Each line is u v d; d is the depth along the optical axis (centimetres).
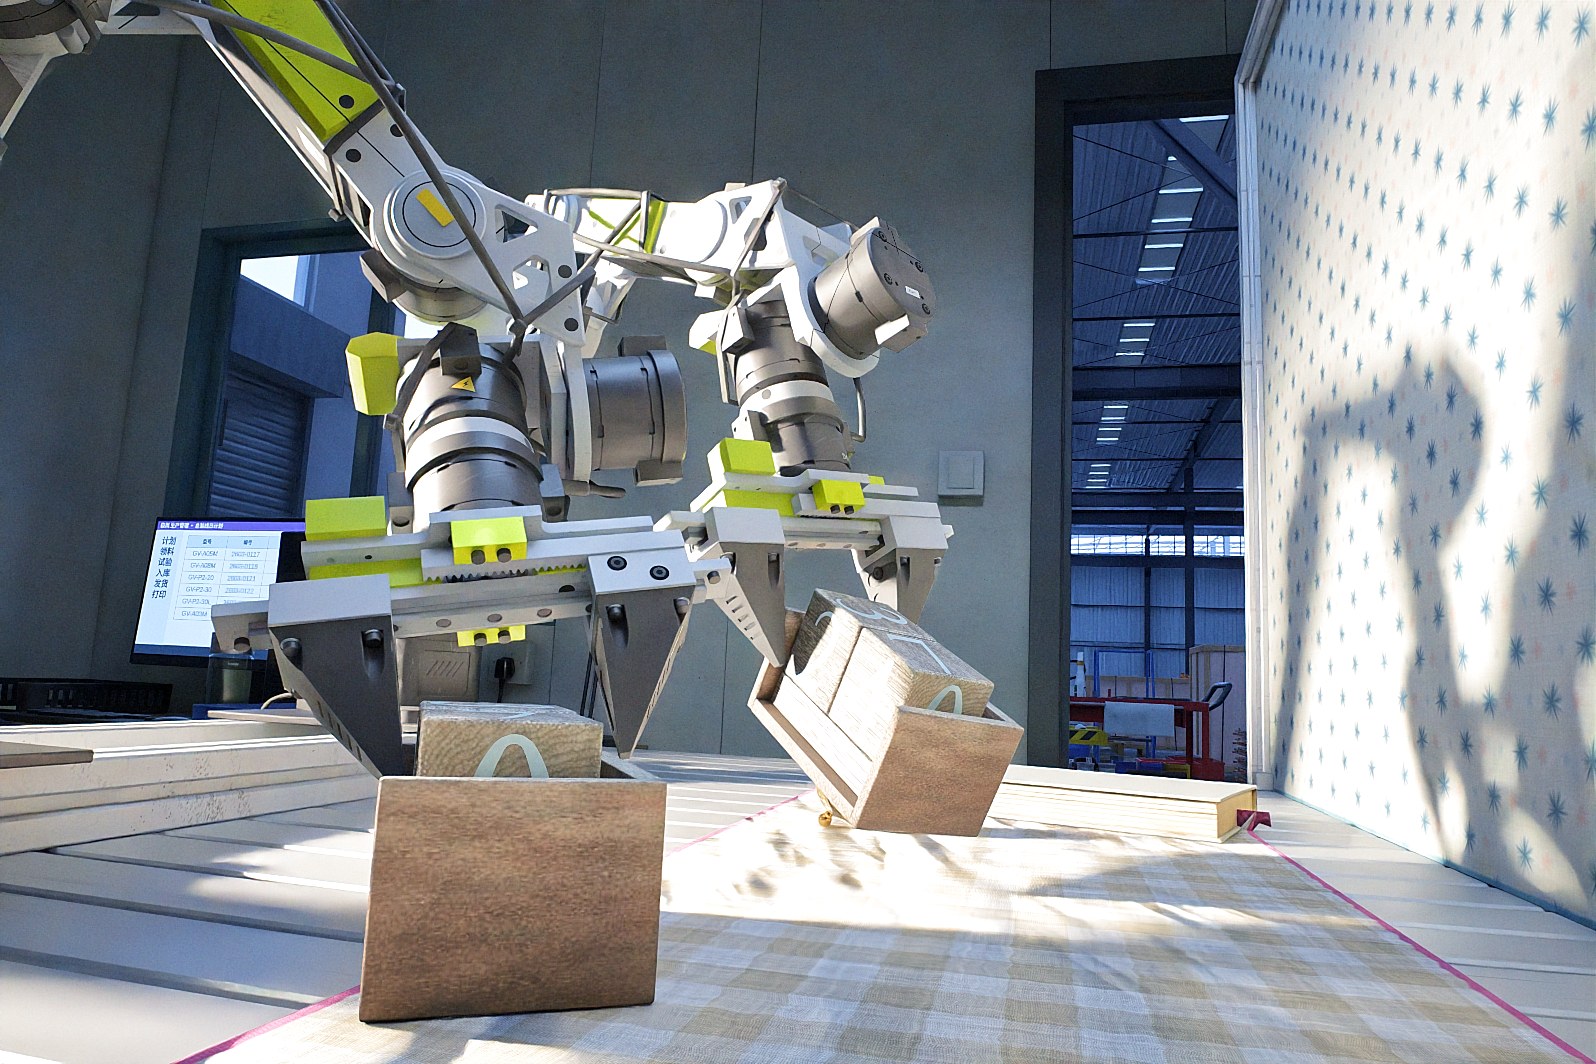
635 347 50.6
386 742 35.5
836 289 55.7
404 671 82.2
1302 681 91.2
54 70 219.2
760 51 213.6
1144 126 1028.8
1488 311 53.4
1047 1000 29.6
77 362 226.8
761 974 31.1
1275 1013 29.1
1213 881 49.9
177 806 51.1
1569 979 34.1
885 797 45.6
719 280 63.0
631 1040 24.9
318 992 27.5
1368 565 73.1
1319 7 86.8
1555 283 46.3
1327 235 84.5
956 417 192.4
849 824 62.4
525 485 43.2
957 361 193.9
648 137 216.9
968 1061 24.5
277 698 90.5
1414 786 63.3
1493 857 51.9
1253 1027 27.8
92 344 230.4
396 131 45.7
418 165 45.9
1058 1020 27.9
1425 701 61.8
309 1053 22.9
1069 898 44.5
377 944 25.3
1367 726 72.7
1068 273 191.4
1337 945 37.6
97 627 232.6
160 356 239.7
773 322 60.0
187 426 235.1
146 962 29.2
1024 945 36.0
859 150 205.0
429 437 43.8
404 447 46.0
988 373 192.2
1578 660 43.9
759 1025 26.5
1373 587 71.9
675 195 213.3
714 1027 26.1
